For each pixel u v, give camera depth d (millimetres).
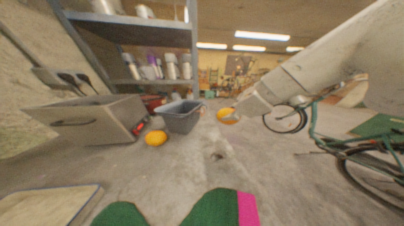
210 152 279
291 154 1191
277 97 142
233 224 137
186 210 157
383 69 67
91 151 278
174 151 281
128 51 762
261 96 151
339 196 770
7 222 141
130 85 846
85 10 510
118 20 416
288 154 1191
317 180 890
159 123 450
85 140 268
